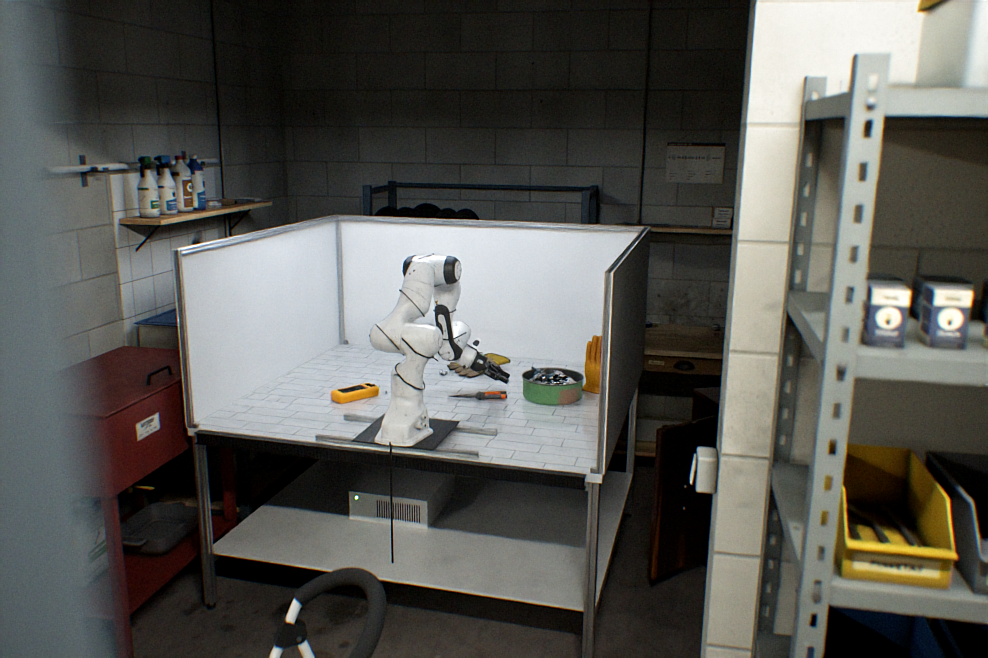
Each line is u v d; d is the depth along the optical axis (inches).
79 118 127.33
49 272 3.13
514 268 155.57
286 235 144.14
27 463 3.08
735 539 63.62
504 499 144.85
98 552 121.46
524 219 186.88
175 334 139.54
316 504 142.25
